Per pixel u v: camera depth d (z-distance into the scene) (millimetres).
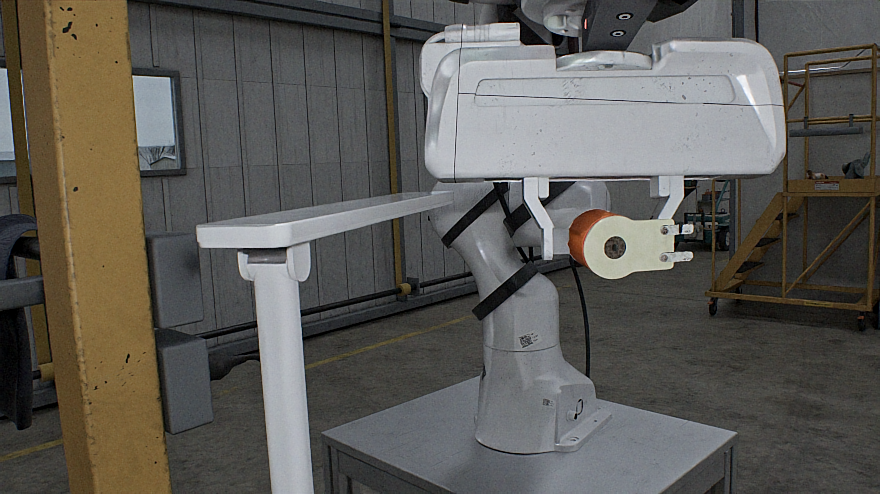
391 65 5746
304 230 322
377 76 5726
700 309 5642
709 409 3410
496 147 374
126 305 581
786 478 2629
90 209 554
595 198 876
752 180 5806
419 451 944
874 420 3134
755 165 365
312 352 4841
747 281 5817
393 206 442
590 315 5617
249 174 4835
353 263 5621
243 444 3229
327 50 5311
